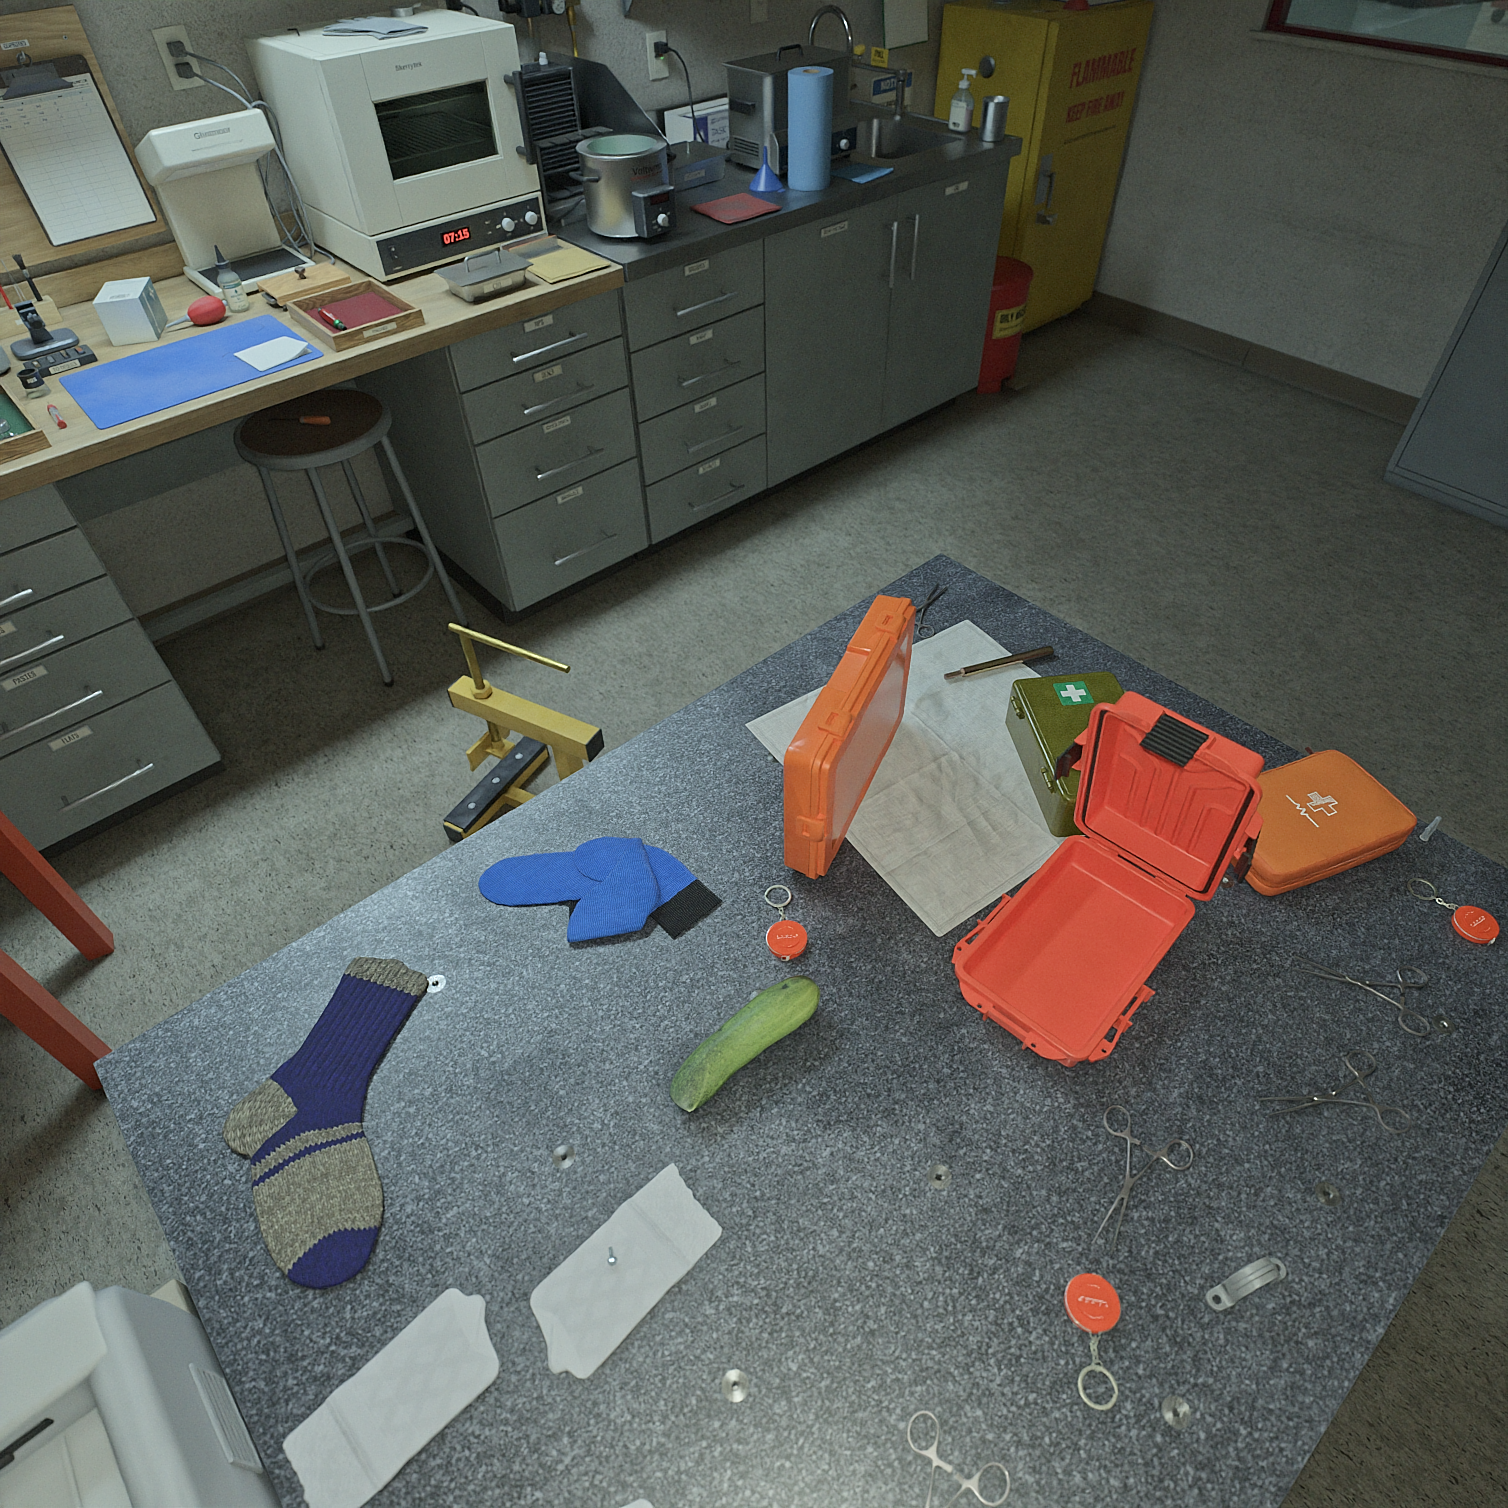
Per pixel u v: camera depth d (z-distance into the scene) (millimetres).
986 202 2983
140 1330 641
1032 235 3584
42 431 1668
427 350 2020
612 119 2466
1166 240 3762
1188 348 3903
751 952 967
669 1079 876
